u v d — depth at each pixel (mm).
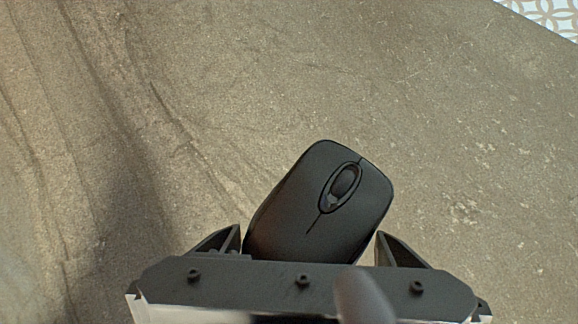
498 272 439
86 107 479
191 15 511
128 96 483
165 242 443
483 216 454
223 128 475
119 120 476
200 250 190
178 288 130
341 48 502
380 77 493
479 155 471
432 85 492
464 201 458
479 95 489
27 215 448
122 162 464
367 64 497
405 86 491
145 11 511
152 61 495
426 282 131
